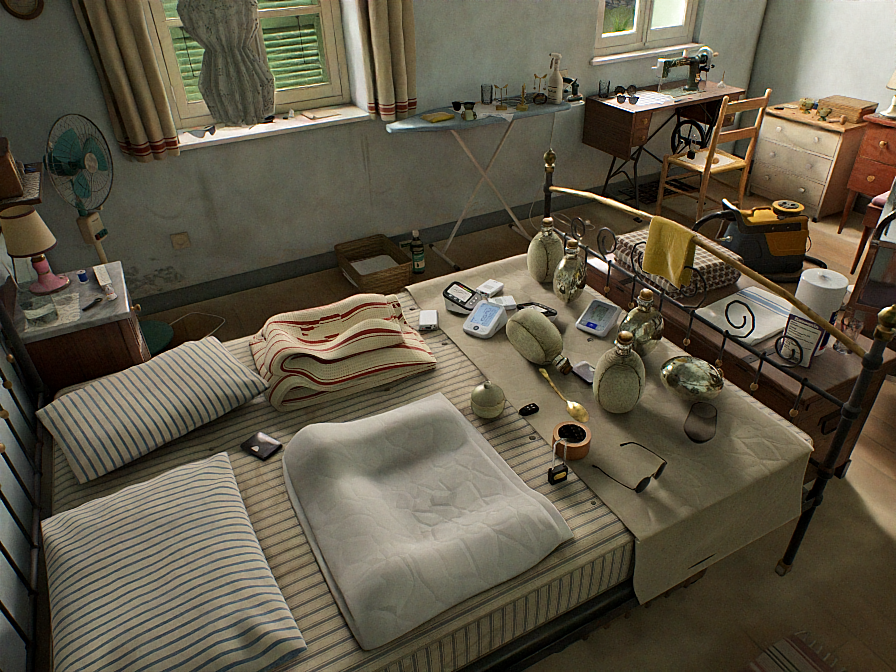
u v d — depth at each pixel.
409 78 3.371
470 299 2.297
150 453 1.740
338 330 2.122
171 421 1.726
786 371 1.770
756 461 1.629
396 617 1.259
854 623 1.866
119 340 2.102
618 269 2.303
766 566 2.034
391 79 3.282
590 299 2.337
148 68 2.790
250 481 1.640
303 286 3.684
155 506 1.425
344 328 2.130
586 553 1.431
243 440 1.771
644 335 1.918
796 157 4.158
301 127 3.332
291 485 1.603
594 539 1.456
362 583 1.299
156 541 1.347
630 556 1.497
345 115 3.464
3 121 2.759
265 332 2.087
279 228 3.585
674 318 2.255
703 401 1.790
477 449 1.690
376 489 1.570
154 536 1.358
